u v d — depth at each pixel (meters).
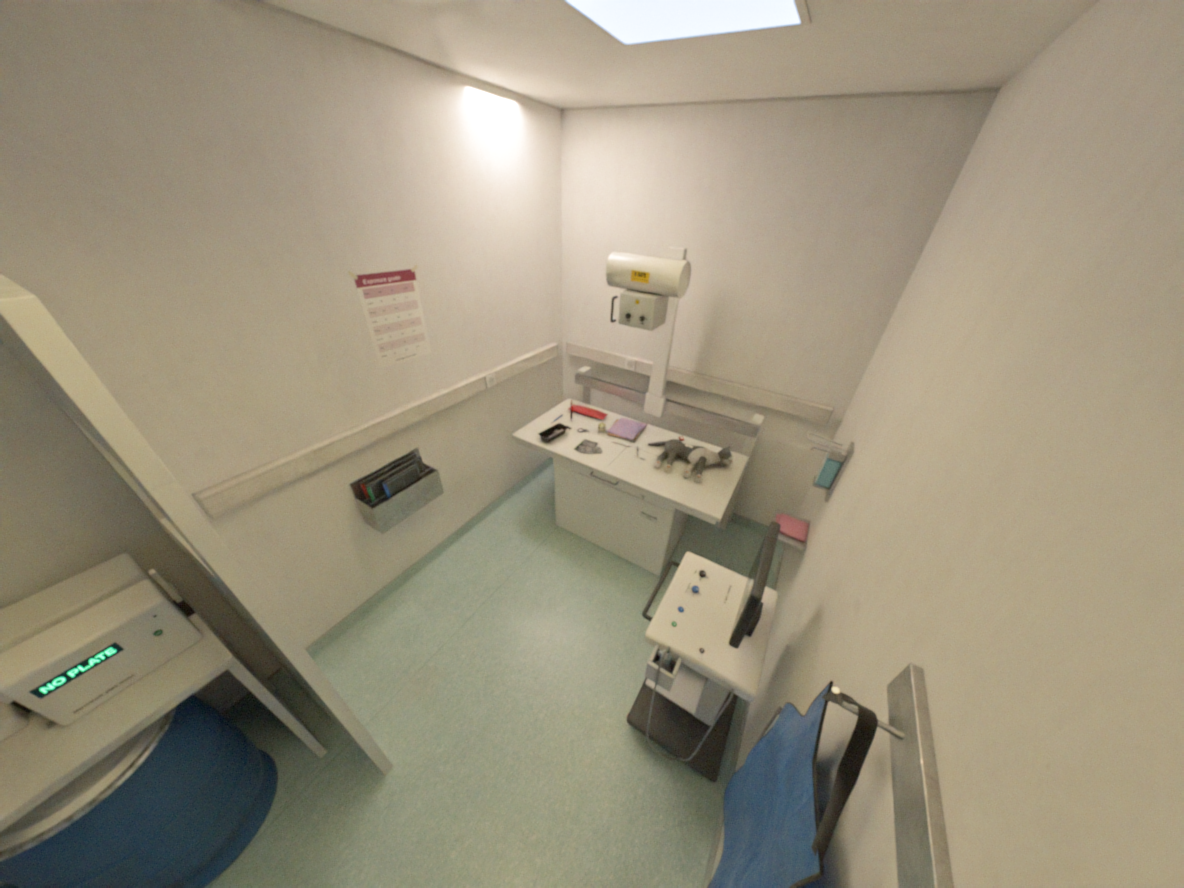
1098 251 0.538
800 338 2.186
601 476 2.314
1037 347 0.598
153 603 1.096
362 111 1.432
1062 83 0.883
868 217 1.800
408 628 2.182
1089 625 0.355
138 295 1.110
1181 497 0.318
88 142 0.961
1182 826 0.247
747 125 1.868
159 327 1.165
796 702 1.139
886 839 0.522
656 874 1.438
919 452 0.913
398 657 2.045
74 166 0.955
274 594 1.731
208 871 1.354
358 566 2.075
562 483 2.637
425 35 1.299
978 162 1.366
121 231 1.048
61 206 0.957
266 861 1.412
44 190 0.930
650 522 2.368
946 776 0.458
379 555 2.175
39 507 1.079
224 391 1.348
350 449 1.771
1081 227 0.600
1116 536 0.361
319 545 1.842
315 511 1.771
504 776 1.654
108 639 1.033
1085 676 0.341
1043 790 0.341
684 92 1.772
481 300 2.217
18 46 0.848
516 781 1.642
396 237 1.687
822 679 0.994
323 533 1.840
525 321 2.608
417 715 1.827
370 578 2.172
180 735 1.188
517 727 1.808
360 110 1.425
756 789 0.946
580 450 2.381
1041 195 0.778
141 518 1.268
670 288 1.787
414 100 1.572
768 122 1.824
